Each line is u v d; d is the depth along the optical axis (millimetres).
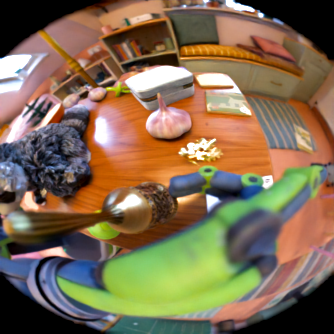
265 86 536
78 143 165
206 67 522
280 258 314
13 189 51
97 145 187
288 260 270
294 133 538
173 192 90
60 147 137
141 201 77
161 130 127
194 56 439
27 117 588
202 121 155
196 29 234
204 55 431
